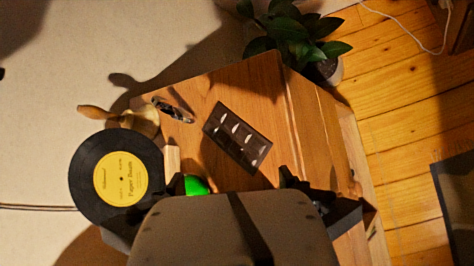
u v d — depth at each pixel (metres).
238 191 0.377
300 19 0.842
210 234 0.100
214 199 0.143
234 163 0.400
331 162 0.495
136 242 0.092
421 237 0.806
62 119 0.411
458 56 1.044
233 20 1.273
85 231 0.347
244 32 1.316
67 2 0.508
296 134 0.397
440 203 0.833
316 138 0.468
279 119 0.403
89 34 0.542
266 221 0.114
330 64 1.108
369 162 1.019
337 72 1.085
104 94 0.527
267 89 0.433
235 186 0.382
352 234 0.444
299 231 0.105
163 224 0.108
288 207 0.131
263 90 0.435
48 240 0.279
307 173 0.373
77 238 0.326
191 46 0.905
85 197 0.307
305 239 0.099
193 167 0.424
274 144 0.389
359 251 0.442
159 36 0.773
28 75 0.376
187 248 0.088
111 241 0.114
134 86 0.618
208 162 0.418
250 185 0.374
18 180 0.286
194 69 0.874
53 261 0.265
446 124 0.957
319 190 0.180
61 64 0.451
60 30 0.472
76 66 0.484
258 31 1.413
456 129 0.932
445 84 1.023
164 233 0.099
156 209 0.126
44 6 0.449
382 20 1.258
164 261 0.078
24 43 0.386
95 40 0.554
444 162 0.898
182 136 0.460
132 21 0.688
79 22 0.525
